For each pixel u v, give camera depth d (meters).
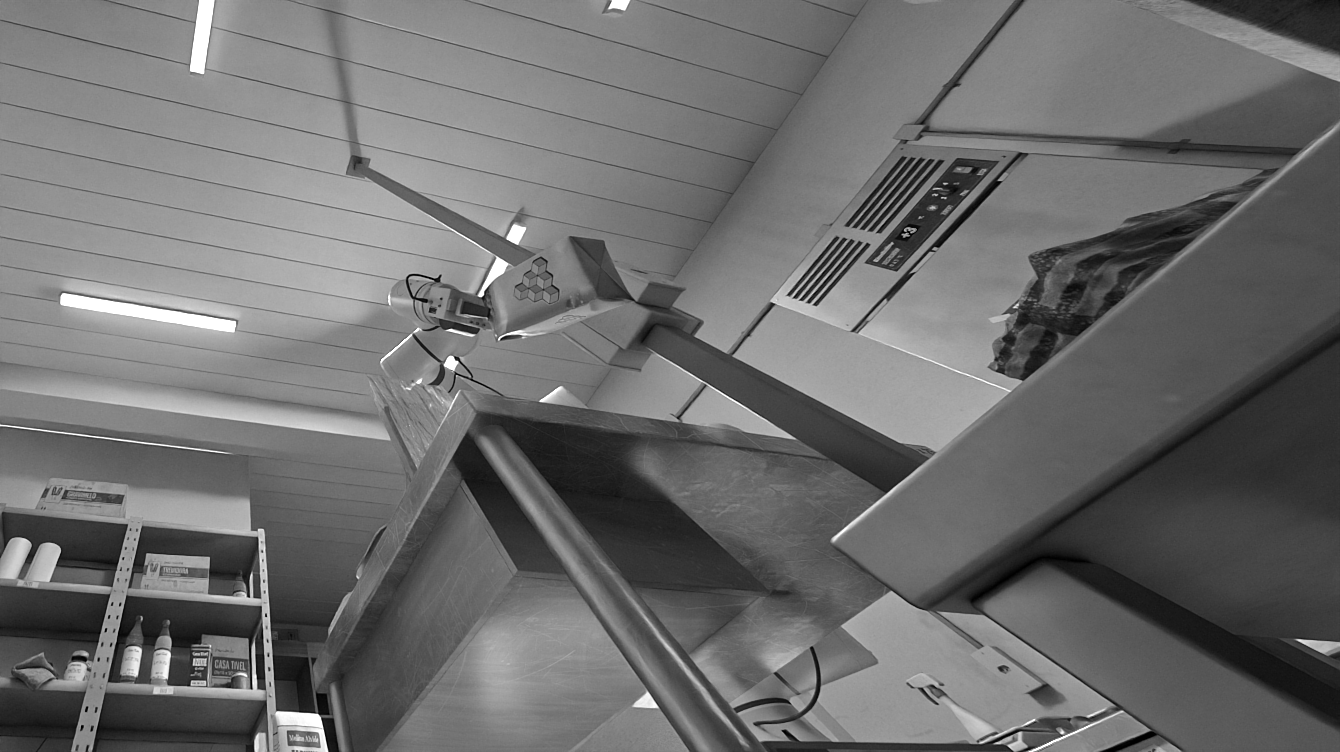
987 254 1.306
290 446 2.960
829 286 1.626
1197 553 0.182
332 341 2.905
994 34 1.756
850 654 0.850
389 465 3.455
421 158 2.396
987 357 1.274
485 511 0.473
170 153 2.326
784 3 2.140
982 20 1.798
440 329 0.970
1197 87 1.366
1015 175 1.283
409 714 0.541
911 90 1.956
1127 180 1.121
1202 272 0.149
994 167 1.322
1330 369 0.136
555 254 0.617
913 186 1.469
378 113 2.283
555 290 0.611
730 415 2.390
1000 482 0.179
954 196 1.385
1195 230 0.176
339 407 3.164
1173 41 1.414
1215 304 0.146
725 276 2.531
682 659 0.276
